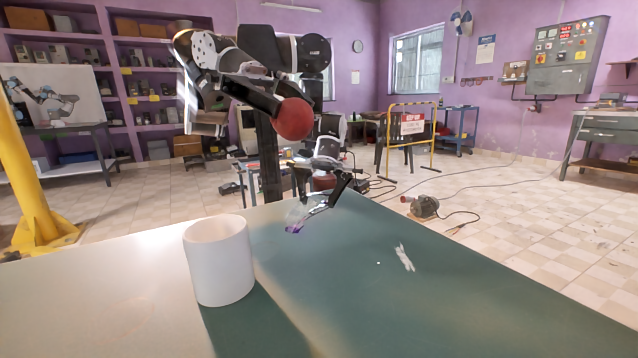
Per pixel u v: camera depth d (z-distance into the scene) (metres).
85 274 0.423
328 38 5.635
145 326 0.321
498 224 2.186
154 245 0.499
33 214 2.069
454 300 0.343
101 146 4.532
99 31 4.189
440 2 4.673
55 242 2.119
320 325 0.313
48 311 0.351
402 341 0.289
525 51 3.715
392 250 0.456
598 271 1.598
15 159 1.953
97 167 3.590
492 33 4.038
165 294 0.372
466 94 4.553
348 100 6.123
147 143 4.839
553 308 0.326
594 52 3.005
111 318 0.335
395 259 0.431
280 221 0.577
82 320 0.334
